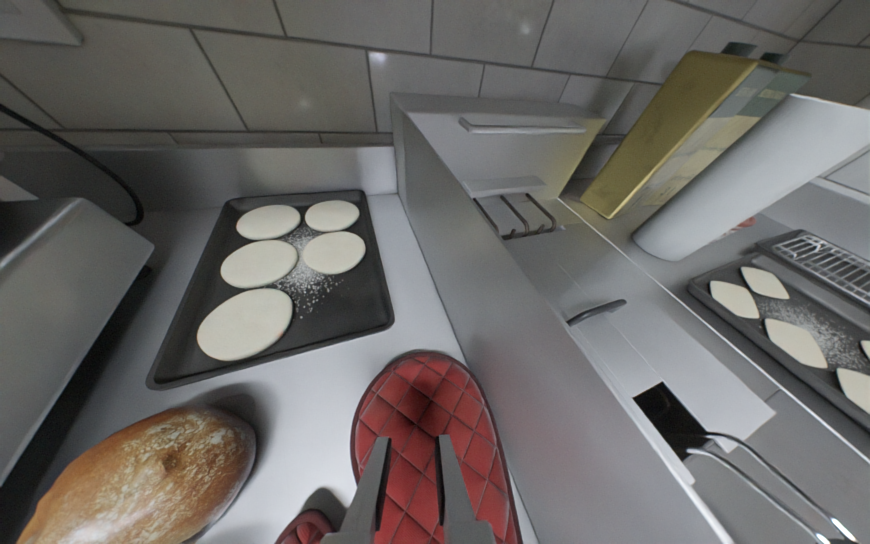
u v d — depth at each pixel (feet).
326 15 0.812
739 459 0.671
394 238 1.133
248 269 0.855
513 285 0.388
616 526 0.283
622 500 0.265
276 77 0.894
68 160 0.824
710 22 1.299
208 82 0.845
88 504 0.346
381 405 0.575
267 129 1.016
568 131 1.050
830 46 1.526
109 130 0.863
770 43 1.555
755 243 1.430
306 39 0.845
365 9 0.831
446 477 0.299
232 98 0.900
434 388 0.617
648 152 1.208
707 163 1.468
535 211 1.474
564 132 1.048
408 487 0.482
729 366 0.878
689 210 1.102
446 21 0.929
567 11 1.036
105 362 0.639
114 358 0.648
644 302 1.028
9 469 0.443
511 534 0.462
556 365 0.326
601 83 1.376
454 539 0.224
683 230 1.148
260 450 0.557
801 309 1.144
